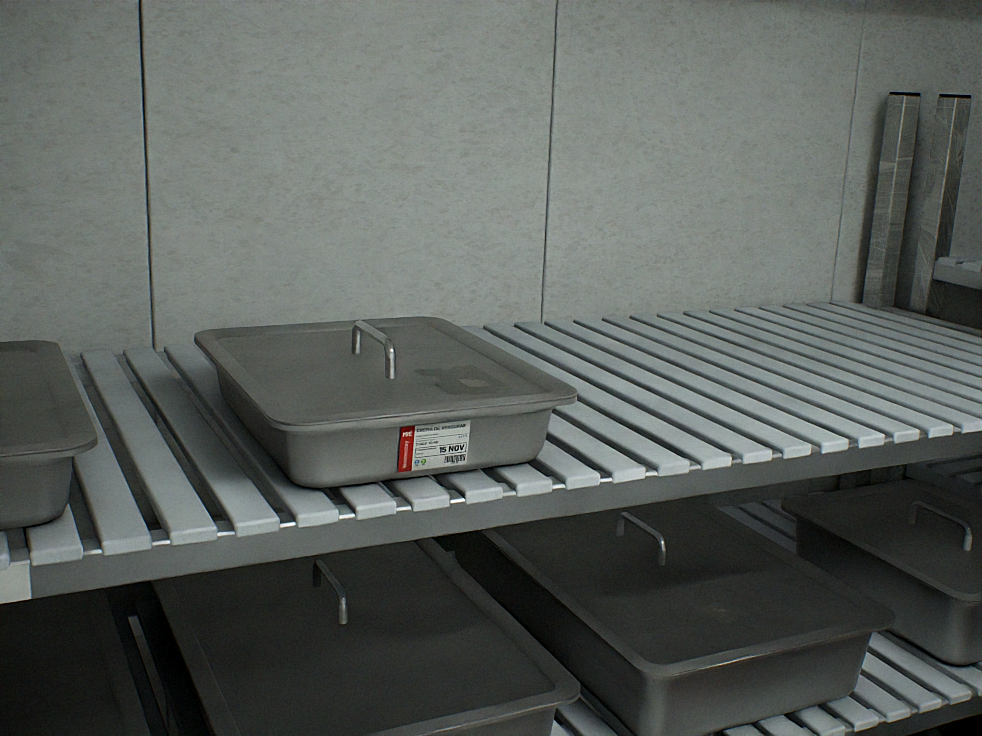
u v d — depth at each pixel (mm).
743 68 1613
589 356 1336
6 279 1250
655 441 1051
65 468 783
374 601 1184
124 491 860
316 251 1400
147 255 1311
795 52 1646
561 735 1125
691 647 1114
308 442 853
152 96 1270
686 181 1618
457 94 1431
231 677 1026
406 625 1135
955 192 1686
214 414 1070
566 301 1579
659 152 1586
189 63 1279
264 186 1351
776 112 1658
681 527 1413
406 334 1141
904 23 1723
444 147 1441
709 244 1664
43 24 1204
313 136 1362
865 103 1728
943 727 2202
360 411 862
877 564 1358
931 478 1743
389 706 990
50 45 1211
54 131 1234
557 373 1253
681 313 1672
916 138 1792
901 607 1333
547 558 1306
